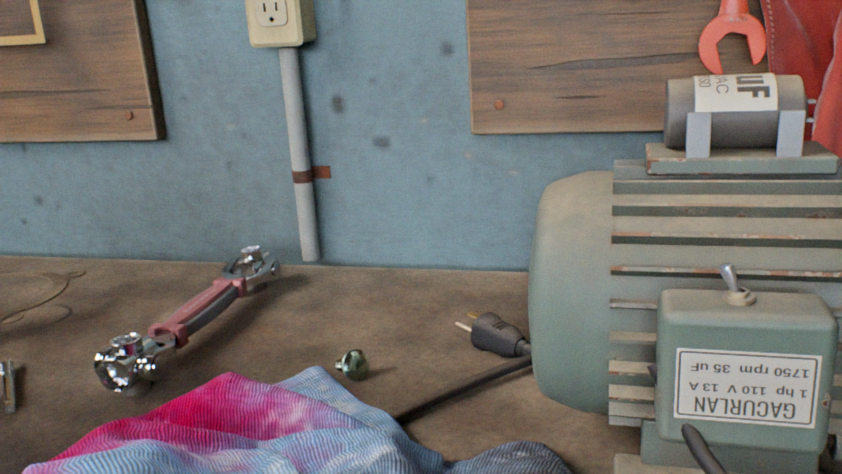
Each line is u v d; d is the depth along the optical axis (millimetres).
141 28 793
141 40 794
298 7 715
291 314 678
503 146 747
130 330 666
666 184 396
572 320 387
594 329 384
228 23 783
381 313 667
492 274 746
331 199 814
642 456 409
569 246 393
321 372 552
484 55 702
